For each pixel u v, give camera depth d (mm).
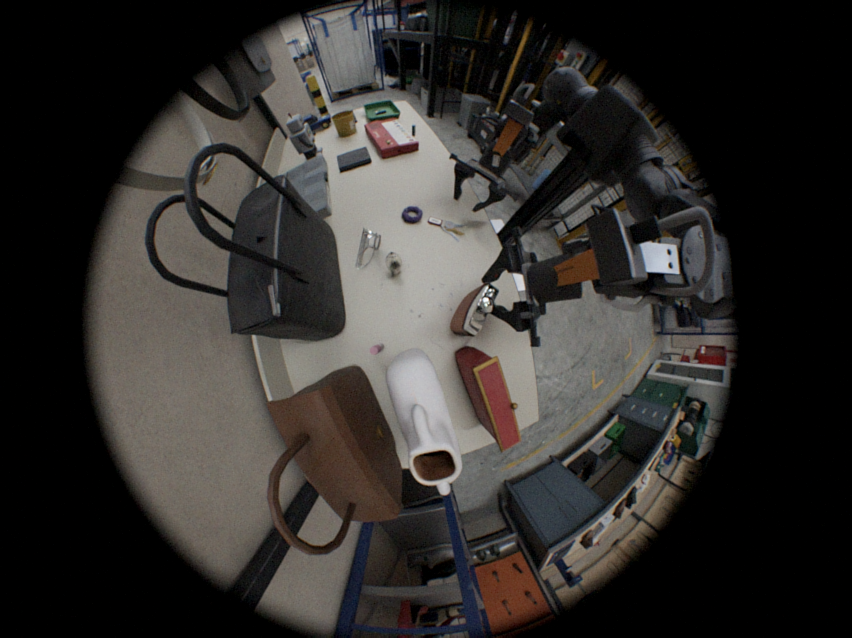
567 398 1182
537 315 181
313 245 237
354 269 361
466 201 367
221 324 213
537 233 1245
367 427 222
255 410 241
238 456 154
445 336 354
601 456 883
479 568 481
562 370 1194
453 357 353
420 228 364
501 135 158
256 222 154
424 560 303
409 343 354
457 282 359
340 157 358
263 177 111
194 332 149
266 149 315
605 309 1214
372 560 240
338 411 174
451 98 1081
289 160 381
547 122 146
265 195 155
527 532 629
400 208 366
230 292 150
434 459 182
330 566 131
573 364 1195
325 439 159
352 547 231
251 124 196
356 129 385
